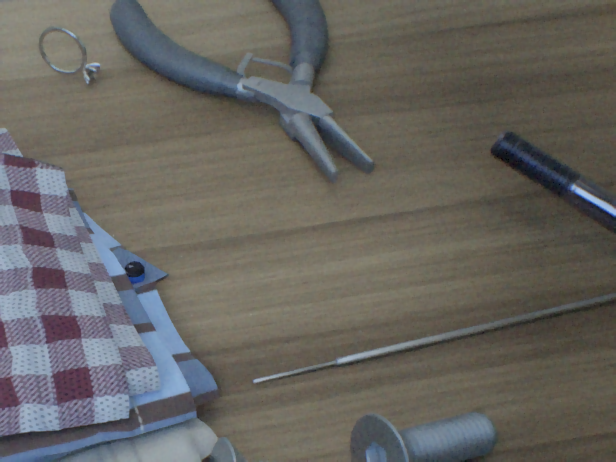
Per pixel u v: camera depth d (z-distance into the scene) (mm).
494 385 330
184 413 309
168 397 311
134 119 419
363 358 336
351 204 385
